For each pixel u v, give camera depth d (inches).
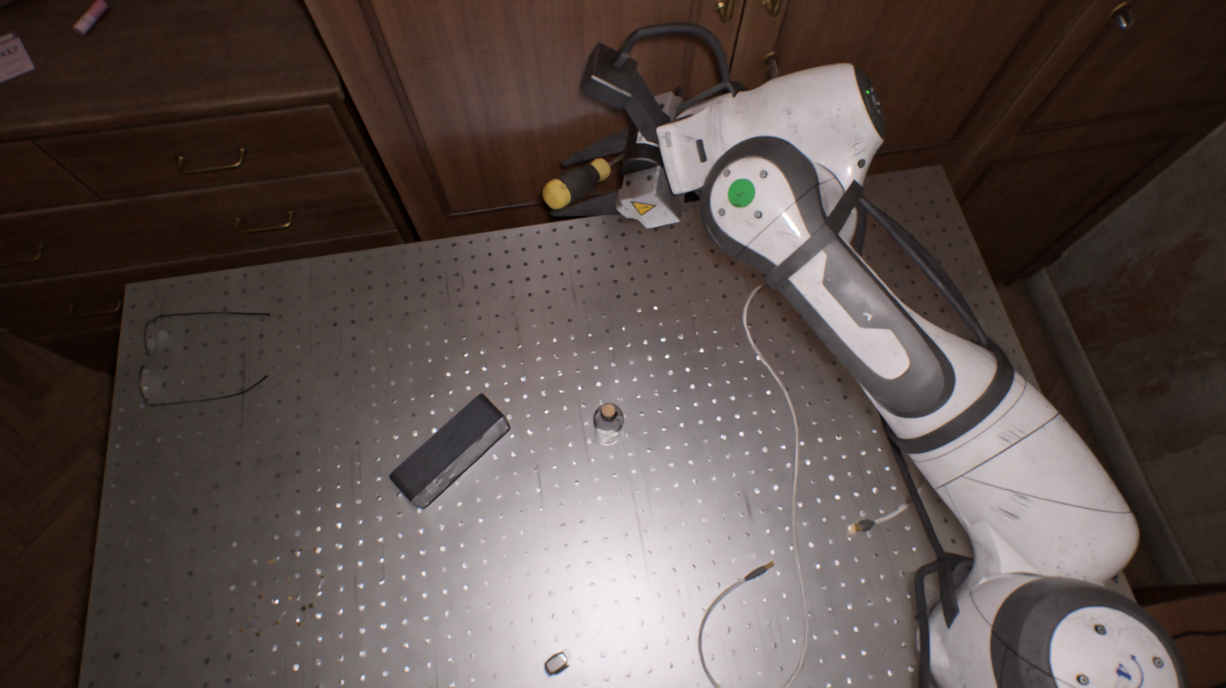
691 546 34.40
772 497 35.37
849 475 36.29
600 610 33.22
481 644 32.61
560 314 39.29
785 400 37.40
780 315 39.37
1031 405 20.60
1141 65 44.05
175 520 34.74
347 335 38.69
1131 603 16.94
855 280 20.62
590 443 36.39
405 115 36.38
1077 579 17.94
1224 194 55.18
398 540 34.41
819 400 37.41
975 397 20.35
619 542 34.45
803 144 24.51
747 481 35.68
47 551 66.84
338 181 49.77
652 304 39.58
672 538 34.54
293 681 31.98
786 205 21.14
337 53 32.26
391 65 33.22
